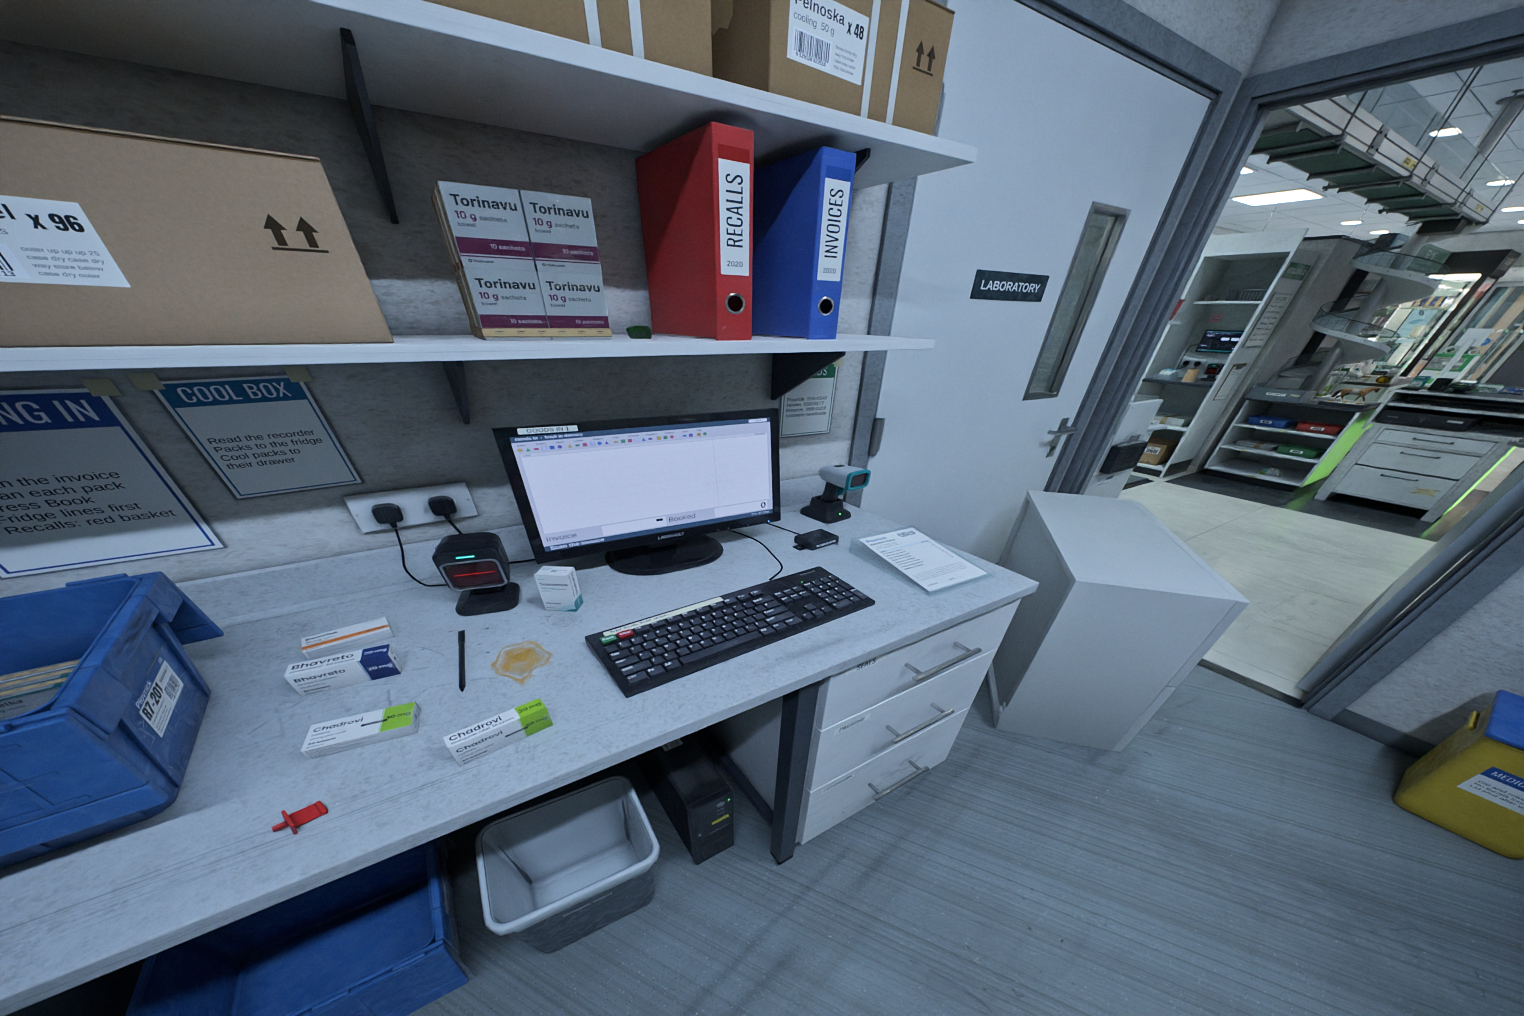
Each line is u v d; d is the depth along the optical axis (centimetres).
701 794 105.8
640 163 74.0
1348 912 112.1
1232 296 362.9
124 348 45.0
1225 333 385.1
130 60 50.5
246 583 79.4
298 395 71.5
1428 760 138.4
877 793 113.2
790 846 115.7
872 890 114.5
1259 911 111.9
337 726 58.1
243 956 96.4
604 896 95.4
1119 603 121.8
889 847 123.9
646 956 102.0
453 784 53.3
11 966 38.1
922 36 67.2
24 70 48.5
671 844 123.6
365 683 67.3
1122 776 144.4
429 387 79.2
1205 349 397.7
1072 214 129.4
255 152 44.5
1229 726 163.0
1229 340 384.6
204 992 86.5
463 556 77.0
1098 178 127.1
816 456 130.2
